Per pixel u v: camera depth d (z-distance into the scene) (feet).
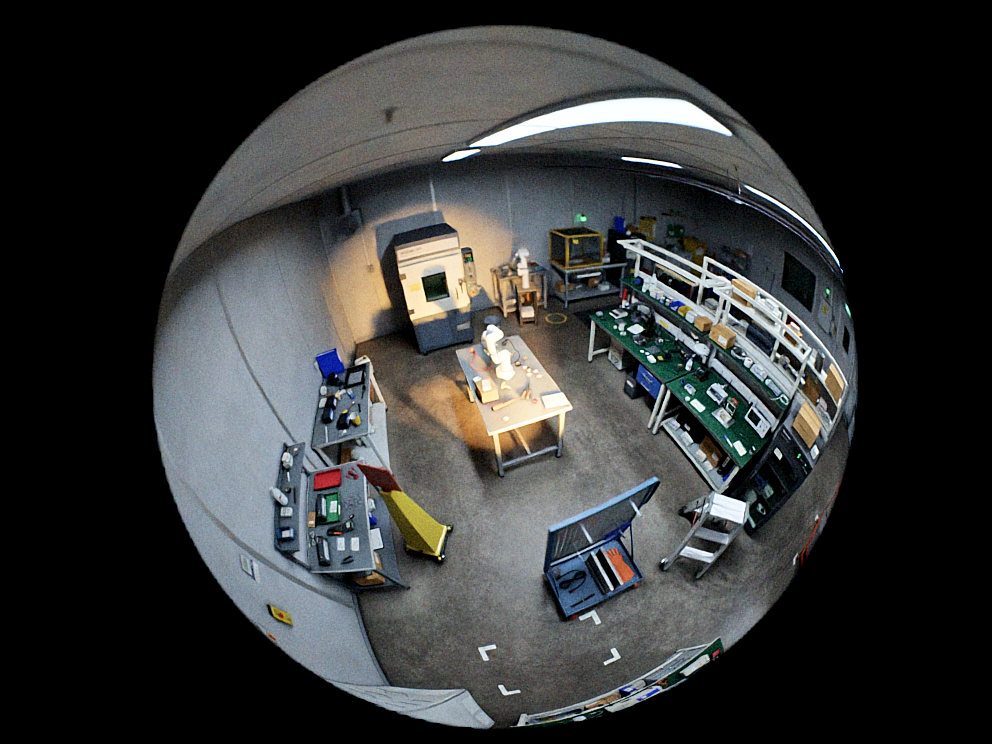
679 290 10.479
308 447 7.778
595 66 0.969
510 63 1.106
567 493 9.038
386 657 4.575
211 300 3.504
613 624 5.383
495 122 3.978
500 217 15.930
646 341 10.380
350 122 1.871
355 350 16.953
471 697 3.381
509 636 5.535
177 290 1.775
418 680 3.973
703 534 5.519
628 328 11.592
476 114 3.139
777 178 1.706
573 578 6.426
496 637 5.524
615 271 19.208
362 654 4.048
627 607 5.729
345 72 0.465
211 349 3.572
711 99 0.559
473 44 0.627
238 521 3.051
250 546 3.028
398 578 6.461
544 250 18.082
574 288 19.445
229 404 4.104
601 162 15.080
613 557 6.739
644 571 6.525
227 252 3.968
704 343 9.430
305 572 4.574
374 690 2.098
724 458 8.003
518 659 4.871
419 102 1.973
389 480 5.519
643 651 4.259
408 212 14.058
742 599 4.097
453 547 7.868
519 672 4.467
